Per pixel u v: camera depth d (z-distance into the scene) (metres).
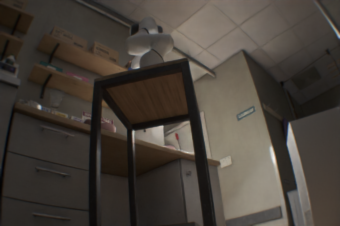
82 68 2.122
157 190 1.721
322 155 1.402
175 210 1.542
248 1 2.791
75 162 1.117
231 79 3.593
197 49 3.531
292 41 3.434
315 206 1.294
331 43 3.446
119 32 2.701
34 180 0.935
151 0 2.724
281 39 3.398
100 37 2.449
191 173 1.607
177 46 3.448
